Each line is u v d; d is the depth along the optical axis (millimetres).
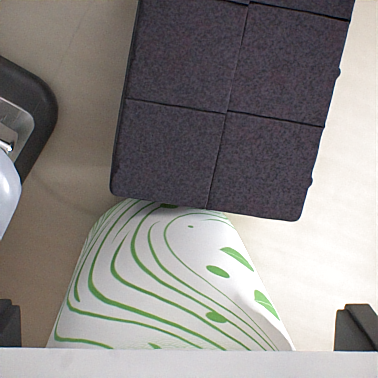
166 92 231
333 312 289
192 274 206
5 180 205
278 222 275
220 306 192
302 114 235
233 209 245
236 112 235
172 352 123
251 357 122
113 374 114
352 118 262
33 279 278
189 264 212
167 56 227
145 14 222
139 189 242
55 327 213
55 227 271
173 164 239
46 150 261
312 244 279
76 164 263
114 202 269
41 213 269
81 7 244
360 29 251
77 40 248
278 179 242
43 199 267
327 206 274
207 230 241
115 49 250
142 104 232
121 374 114
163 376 113
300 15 224
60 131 259
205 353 123
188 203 244
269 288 284
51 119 249
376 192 272
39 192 266
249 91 232
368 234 278
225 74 230
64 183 266
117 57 251
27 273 277
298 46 228
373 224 277
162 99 232
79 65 251
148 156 238
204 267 212
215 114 234
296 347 294
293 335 292
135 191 242
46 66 251
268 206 246
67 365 117
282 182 243
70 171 264
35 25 246
